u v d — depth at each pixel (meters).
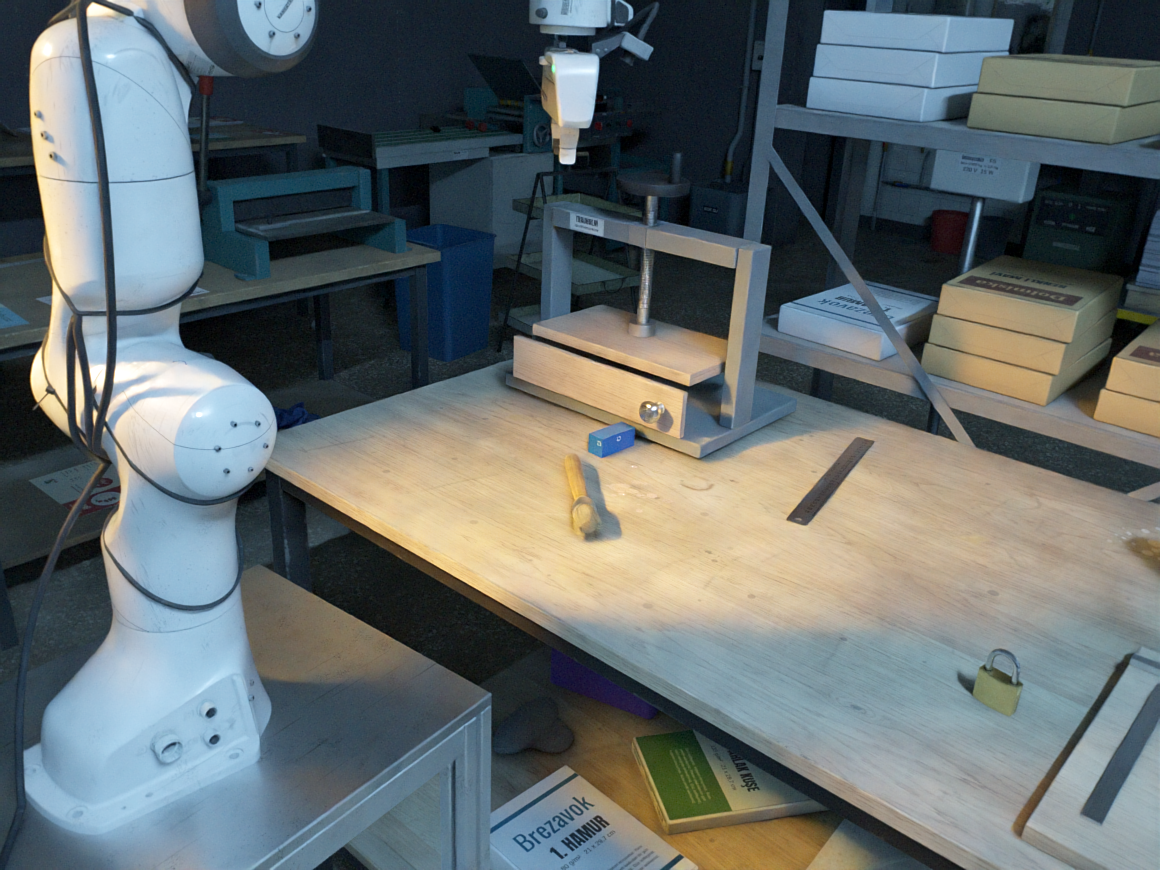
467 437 1.490
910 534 1.277
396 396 1.625
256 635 1.108
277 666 1.060
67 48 0.691
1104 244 5.851
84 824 0.841
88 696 0.874
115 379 0.788
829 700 0.964
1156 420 1.471
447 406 1.596
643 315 1.559
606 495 1.338
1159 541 1.290
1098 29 6.153
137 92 0.711
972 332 1.622
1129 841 0.792
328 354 3.507
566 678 1.988
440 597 2.706
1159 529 1.320
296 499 1.467
